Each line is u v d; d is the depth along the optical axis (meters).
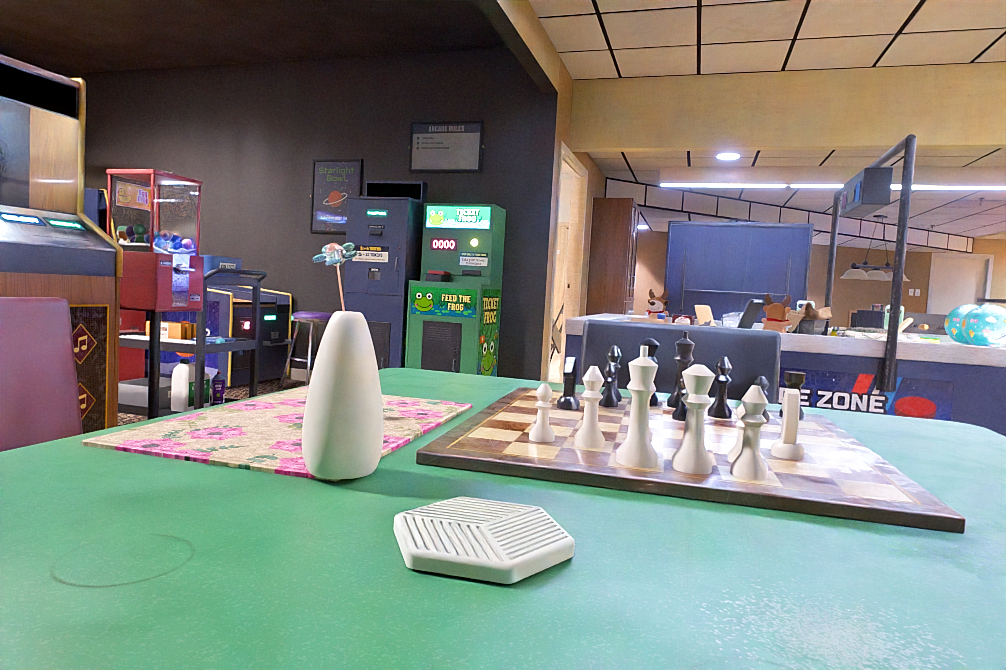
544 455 0.537
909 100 4.636
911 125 4.639
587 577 0.337
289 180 5.555
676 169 6.619
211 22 4.763
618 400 0.830
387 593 0.308
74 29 5.060
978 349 2.097
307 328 5.565
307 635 0.268
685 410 0.726
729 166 6.471
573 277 6.248
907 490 0.493
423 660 0.254
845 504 0.453
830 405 2.238
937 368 2.138
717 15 3.971
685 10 3.927
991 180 5.860
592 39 4.455
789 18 3.957
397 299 4.700
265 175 5.624
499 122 4.978
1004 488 0.560
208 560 0.332
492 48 4.964
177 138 5.886
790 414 0.573
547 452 0.548
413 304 4.609
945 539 0.425
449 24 4.556
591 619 0.294
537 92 4.880
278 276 5.630
